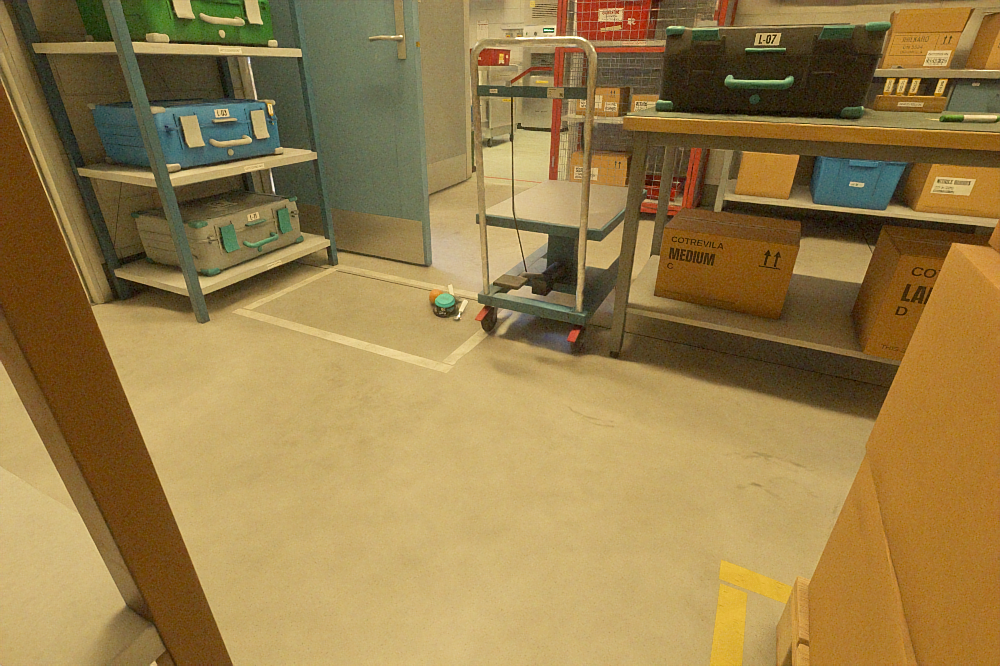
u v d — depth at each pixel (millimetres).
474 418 1497
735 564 1063
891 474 609
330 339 1921
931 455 521
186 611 367
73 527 420
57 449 286
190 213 2146
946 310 559
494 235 3116
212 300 2231
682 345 1899
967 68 2697
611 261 2714
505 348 1870
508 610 970
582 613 966
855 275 2555
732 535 1129
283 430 1442
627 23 3125
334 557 1072
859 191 2838
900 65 2805
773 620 956
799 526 1152
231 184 2596
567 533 1131
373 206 2596
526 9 7419
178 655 369
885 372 1740
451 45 3930
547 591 1006
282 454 1353
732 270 1646
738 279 1649
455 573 1040
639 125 1436
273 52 2060
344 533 1127
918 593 482
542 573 1041
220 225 2090
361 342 1902
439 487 1251
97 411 285
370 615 959
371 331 1982
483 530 1137
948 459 485
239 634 926
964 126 1215
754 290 1639
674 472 1303
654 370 1741
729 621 953
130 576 326
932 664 433
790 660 836
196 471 1295
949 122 1304
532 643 915
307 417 1496
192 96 2364
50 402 264
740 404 1569
